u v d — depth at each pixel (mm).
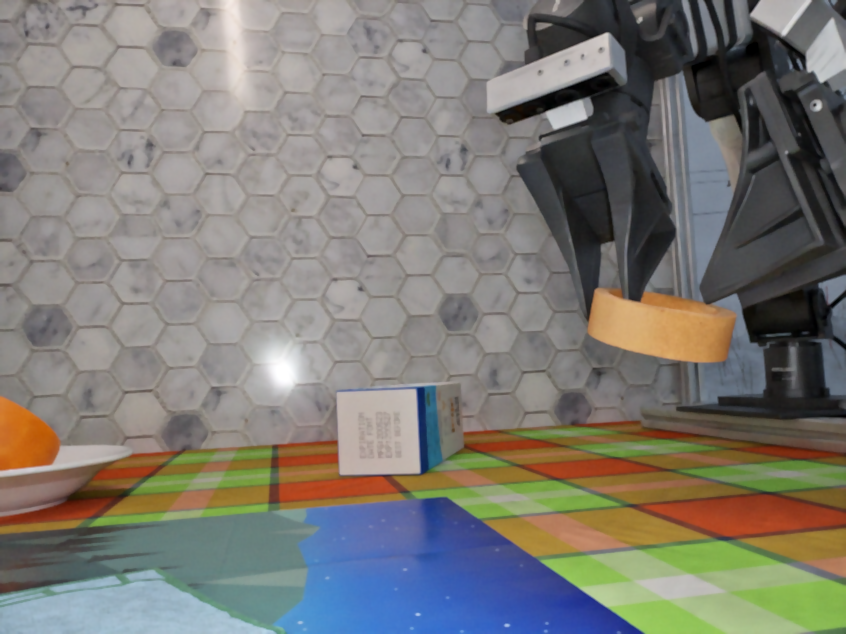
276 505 550
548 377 1168
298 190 1111
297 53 1128
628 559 351
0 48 1042
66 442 1018
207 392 1061
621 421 1184
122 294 1049
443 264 1148
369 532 438
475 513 482
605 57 444
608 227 537
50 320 1027
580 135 478
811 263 437
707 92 786
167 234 1068
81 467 567
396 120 1151
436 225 1151
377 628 271
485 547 387
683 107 1222
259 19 1120
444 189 1158
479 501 526
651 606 282
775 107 382
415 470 675
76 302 1036
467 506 508
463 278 1153
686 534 396
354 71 1144
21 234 1028
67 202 1044
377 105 1147
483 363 1148
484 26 1194
